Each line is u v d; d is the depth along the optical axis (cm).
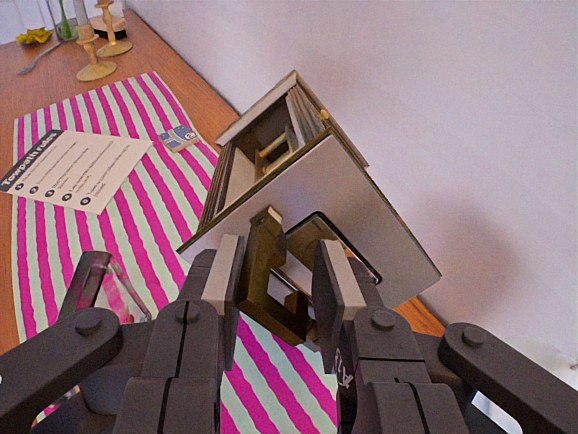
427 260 12.7
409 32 22.1
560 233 18.1
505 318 24.4
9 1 132.3
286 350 28.1
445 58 20.6
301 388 25.9
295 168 10.2
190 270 8.7
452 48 19.8
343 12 26.5
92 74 60.3
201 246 11.4
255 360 27.3
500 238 22.5
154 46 72.5
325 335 8.2
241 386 25.7
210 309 6.4
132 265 32.8
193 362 5.1
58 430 5.0
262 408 24.6
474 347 5.8
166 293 31.0
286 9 32.7
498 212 21.9
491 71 18.2
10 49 76.6
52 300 29.1
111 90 57.4
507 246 22.1
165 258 33.7
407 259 12.6
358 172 10.4
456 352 5.7
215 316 6.3
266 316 8.0
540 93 16.2
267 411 24.5
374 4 23.4
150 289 31.1
